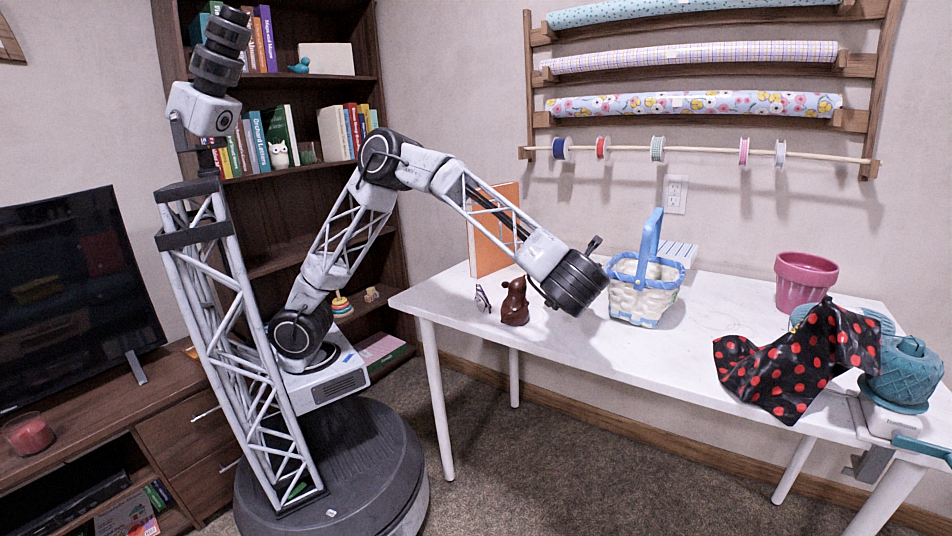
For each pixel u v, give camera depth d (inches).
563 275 20.63
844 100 26.68
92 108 35.35
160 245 21.80
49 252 30.32
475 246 40.16
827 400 18.94
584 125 42.38
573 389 58.17
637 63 34.55
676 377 23.13
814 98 26.11
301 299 32.72
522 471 50.17
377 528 34.11
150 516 38.96
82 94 34.07
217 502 41.89
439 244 65.19
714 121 34.04
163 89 41.82
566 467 50.18
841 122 27.02
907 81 23.08
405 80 57.00
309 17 55.70
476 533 41.68
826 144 28.96
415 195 64.61
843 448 35.39
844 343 15.47
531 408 62.42
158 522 38.49
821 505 37.42
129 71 37.75
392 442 42.01
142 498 41.43
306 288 32.27
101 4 33.13
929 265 25.95
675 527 39.45
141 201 42.67
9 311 27.95
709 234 38.77
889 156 25.74
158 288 46.29
